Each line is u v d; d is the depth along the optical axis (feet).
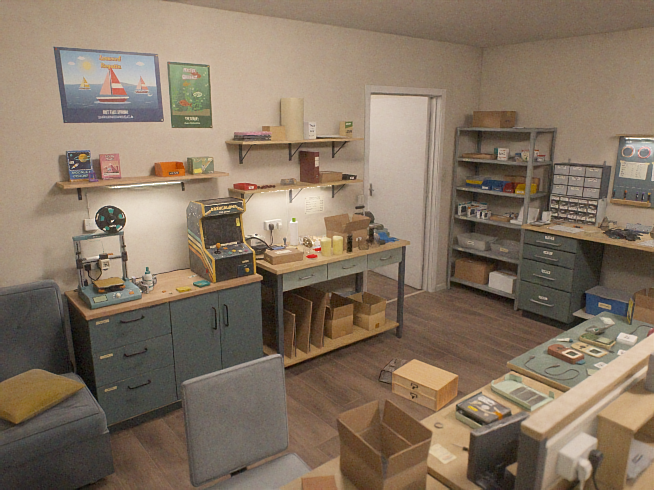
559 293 14.474
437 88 16.152
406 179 17.968
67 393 8.410
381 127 18.738
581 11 11.400
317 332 12.584
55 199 9.835
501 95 16.948
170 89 10.818
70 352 10.566
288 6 10.902
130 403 9.852
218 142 11.758
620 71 14.044
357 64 13.911
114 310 9.268
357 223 12.623
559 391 6.799
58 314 9.628
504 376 7.192
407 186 17.973
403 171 18.044
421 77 15.596
